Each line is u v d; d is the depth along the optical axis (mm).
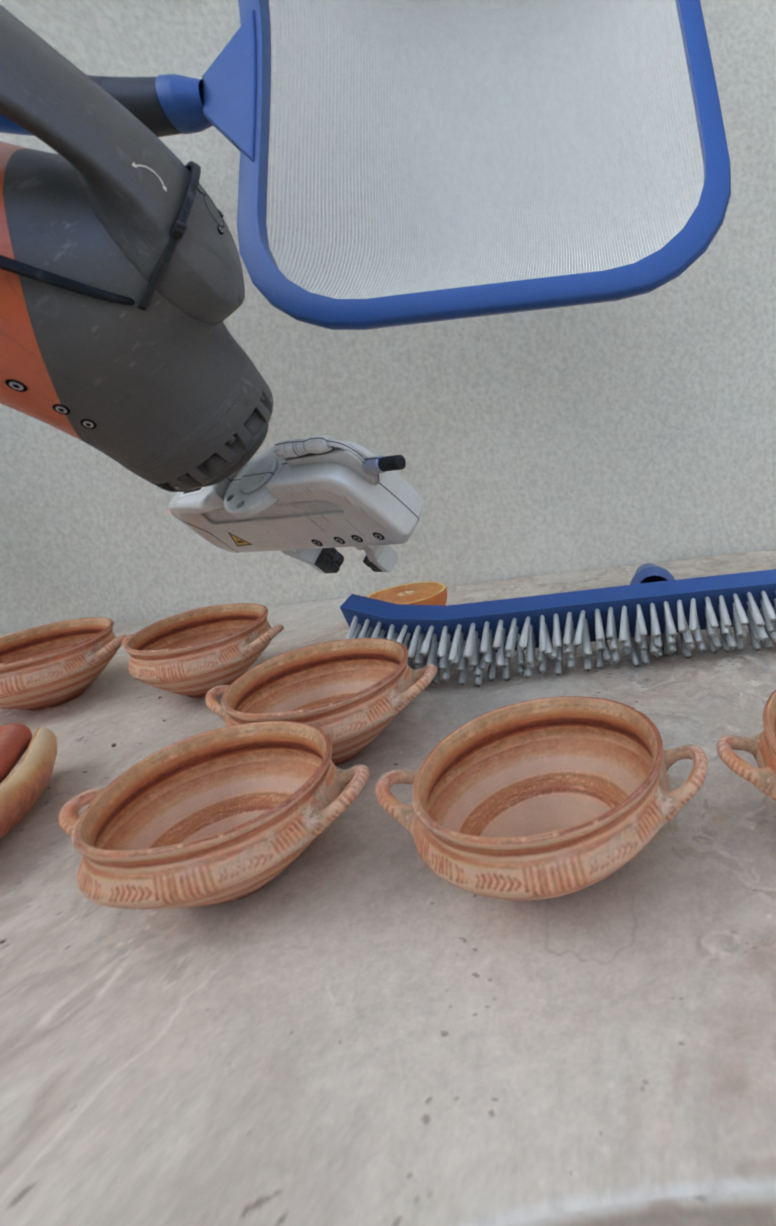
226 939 254
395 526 447
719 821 298
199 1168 187
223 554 706
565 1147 172
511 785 311
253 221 477
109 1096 210
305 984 230
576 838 228
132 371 343
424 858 247
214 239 350
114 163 298
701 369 672
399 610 473
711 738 365
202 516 501
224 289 358
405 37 605
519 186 635
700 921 244
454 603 648
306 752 326
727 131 627
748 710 389
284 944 249
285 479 434
